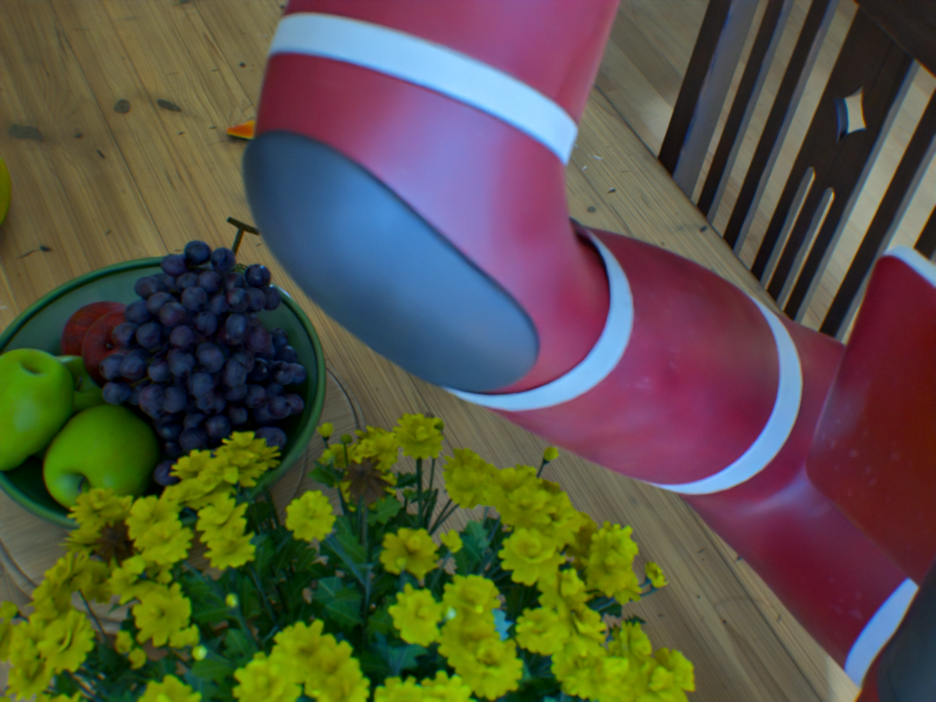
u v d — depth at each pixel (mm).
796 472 693
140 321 970
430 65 404
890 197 1183
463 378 481
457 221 418
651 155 1396
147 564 654
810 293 1321
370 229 411
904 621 576
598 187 1365
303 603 751
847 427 614
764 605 1072
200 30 1513
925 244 1159
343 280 427
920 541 606
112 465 959
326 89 410
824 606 700
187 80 1459
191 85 1454
